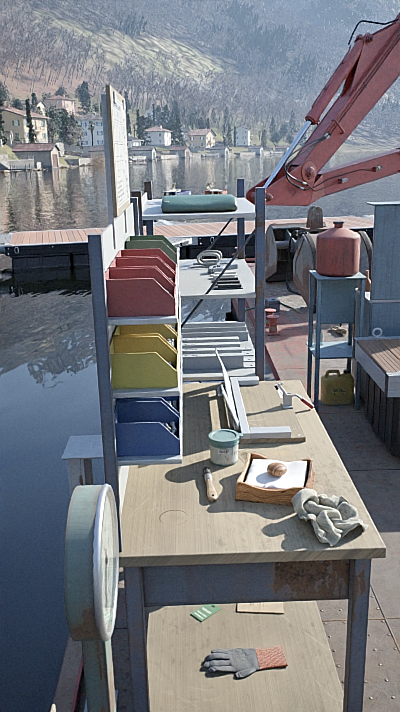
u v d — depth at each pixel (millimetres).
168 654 2237
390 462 4049
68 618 1095
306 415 2538
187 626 2367
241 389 2778
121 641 2618
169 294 1560
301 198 6474
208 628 2354
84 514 1132
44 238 15370
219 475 2085
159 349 1752
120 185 1943
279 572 1777
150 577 1771
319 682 2104
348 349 4908
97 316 1515
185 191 3485
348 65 6513
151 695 2070
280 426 2397
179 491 1993
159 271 1720
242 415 2447
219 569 1769
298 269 8074
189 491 1991
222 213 2776
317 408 4846
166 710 2013
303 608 2445
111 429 1596
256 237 2795
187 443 2319
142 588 1748
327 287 4732
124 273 1691
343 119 6585
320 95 6489
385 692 2342
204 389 2841
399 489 3726
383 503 3584
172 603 1796
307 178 6443
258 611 2428
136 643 1777
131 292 1557
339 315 4794
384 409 4076
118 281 1548
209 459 2195
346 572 1782
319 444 2286
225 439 2130
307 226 8550
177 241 14365
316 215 8372
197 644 2279
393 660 2487
